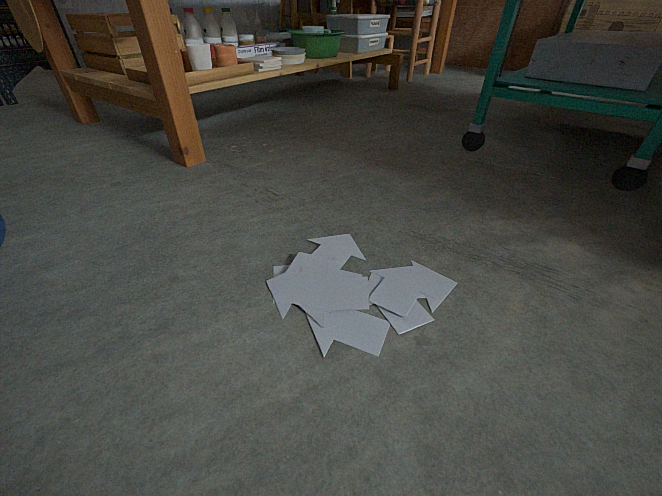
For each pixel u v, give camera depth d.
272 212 0.765
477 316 0.512
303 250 0.648
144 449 0.357
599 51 0.857
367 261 0.621
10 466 0.344
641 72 0.823
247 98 1.689
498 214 0.762
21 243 0.663
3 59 1.493
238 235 0.689
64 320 0.502
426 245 0.663
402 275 0.585
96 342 0.470
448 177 0.925
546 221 0.739
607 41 0.889
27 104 1.570
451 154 1.068
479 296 0.547
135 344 0.467
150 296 0.544
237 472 0.340
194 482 0.333
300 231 0.702
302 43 1.437
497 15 2.368
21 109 1.496
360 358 0.450
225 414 0.388
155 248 0.651
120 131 1.245
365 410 0.393
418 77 2.200
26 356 0.451
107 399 0.402
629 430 0.376
